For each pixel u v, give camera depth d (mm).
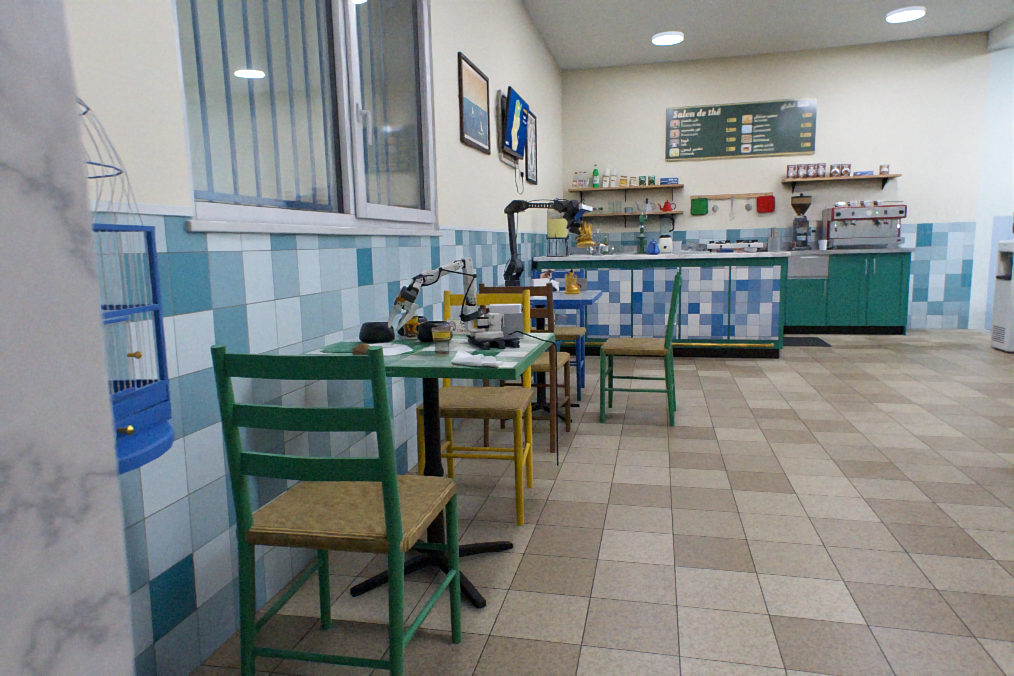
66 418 291
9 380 266
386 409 1379
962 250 7563
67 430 292
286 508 1636
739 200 7969
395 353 2018
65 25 291
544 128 7010
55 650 289
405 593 2126
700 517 2653
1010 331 6054
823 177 7628
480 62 4504
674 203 7995
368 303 2793
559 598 2075
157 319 1042
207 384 1807
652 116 8048
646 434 3789
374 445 2864
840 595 2073
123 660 324
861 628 1902
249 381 1989
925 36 7310
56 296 286
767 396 4635
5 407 265
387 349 2026
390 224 3081
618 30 6704
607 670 1730
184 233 1718
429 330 2234
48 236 282
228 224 1864
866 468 3181
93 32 1453
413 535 1486
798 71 7664
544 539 2483
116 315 937
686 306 6132
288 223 2238
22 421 272
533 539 2485
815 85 7647
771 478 3067
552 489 2979
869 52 7497
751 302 6011
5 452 265
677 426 3938
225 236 1876
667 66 7942
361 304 2727
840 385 4931
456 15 3972
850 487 2946
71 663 296
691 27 6683
